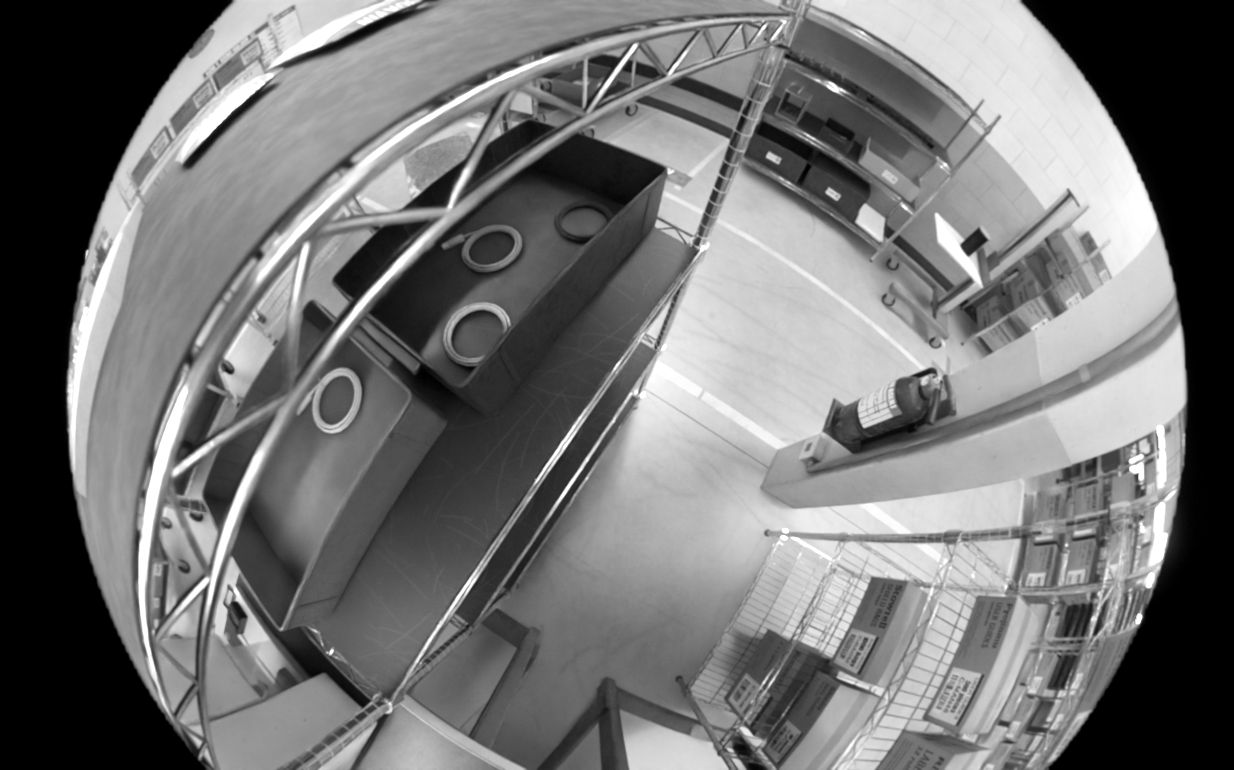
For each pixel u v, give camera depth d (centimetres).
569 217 53.2
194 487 101.8
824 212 208.0
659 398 151.2
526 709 104.1
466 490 40.1
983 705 24.2
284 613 24.1
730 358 160.4
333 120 5.1
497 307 45.7
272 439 5.8
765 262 182.6
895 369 171.6
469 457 41.3
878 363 171.0
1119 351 12.4
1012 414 37.0
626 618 121.7
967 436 47.4
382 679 30.0
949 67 76.3
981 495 152.9
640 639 119.2
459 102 5.6
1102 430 18.9
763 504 140.8
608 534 131.6
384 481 33.6
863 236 206.6
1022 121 62.5
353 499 29.1
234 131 5.9
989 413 41.3
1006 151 89.0
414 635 33.2
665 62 187.1
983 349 193.9
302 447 37.3
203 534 95.1
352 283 37.3
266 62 91.4
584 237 50.6
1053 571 98.4
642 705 99.7
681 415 149.5
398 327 44.4
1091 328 20.0
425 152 146.1
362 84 5.9
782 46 21.2
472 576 37.1
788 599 128.3
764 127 187.4
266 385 32.2
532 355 42.4
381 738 32.6
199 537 93.3
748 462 145.9
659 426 147.1
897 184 144.4
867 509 143.8
